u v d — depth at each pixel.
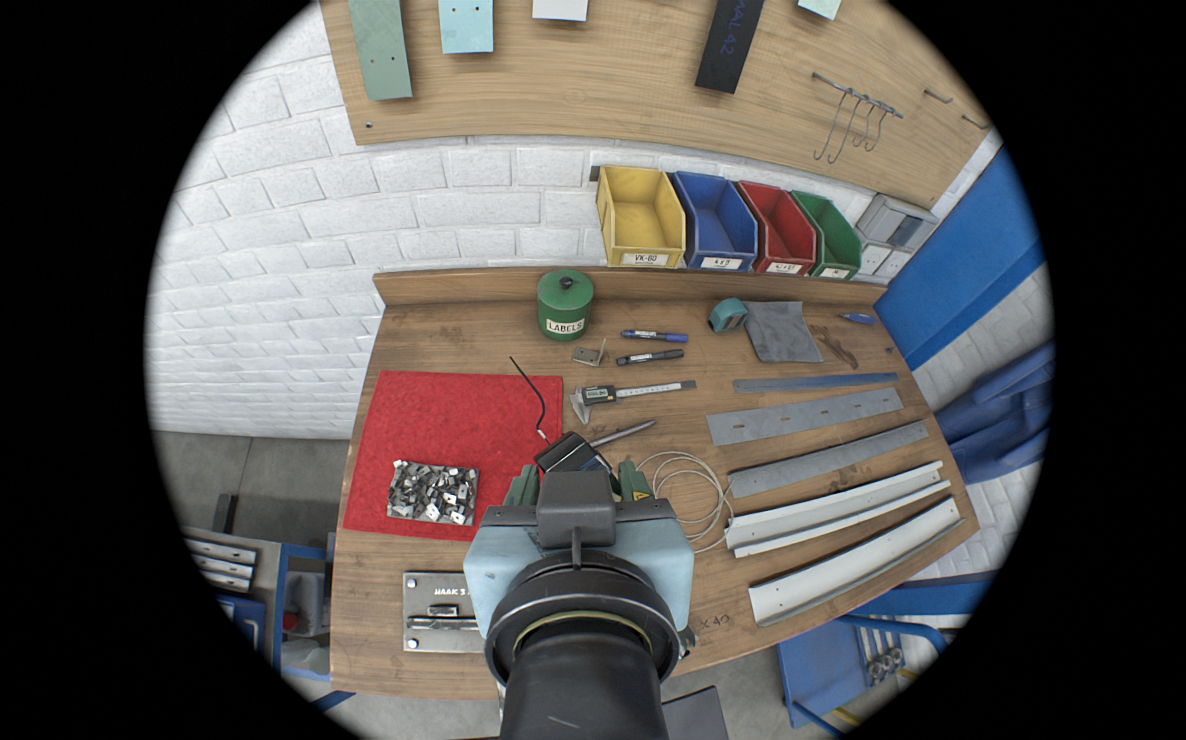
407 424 0.514
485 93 0.369
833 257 0.573
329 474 1.206
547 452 0.255
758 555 0.465
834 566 0.456
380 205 0.491
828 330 0.774
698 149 0.489
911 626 0.424
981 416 0.778
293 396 0.950
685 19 0.313
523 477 0.220
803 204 0.575
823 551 0.472
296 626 0.606
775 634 0.394
